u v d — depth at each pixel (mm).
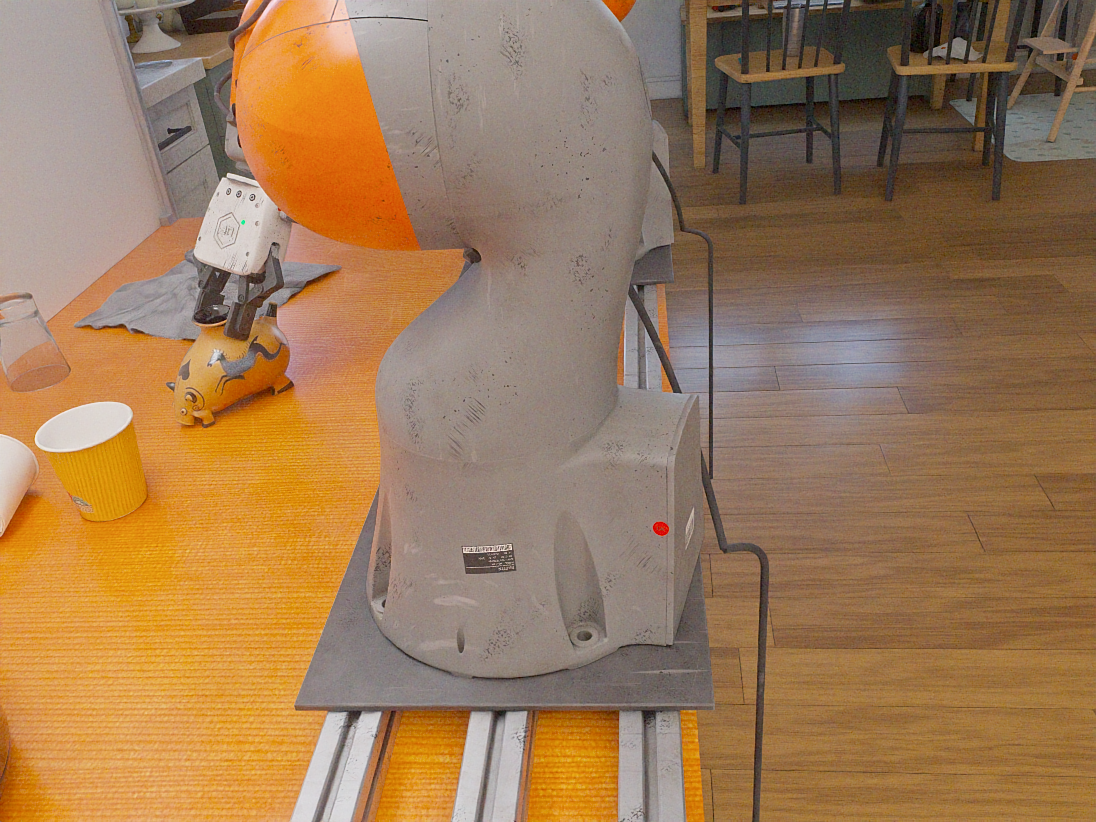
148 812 645
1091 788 1372
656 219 1291
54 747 701
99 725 716
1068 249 2972
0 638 810
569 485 626
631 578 654
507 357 580
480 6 493
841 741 1481
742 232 3342
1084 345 2456
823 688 1573
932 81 4417
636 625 665
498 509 620
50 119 1424
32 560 901
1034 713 1493
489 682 656
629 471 621
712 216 3505
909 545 1856
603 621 666
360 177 517
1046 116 4188
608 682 646
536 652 649
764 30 4495
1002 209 3306
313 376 1172
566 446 617
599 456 622
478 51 490
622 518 638
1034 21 4616
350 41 499
